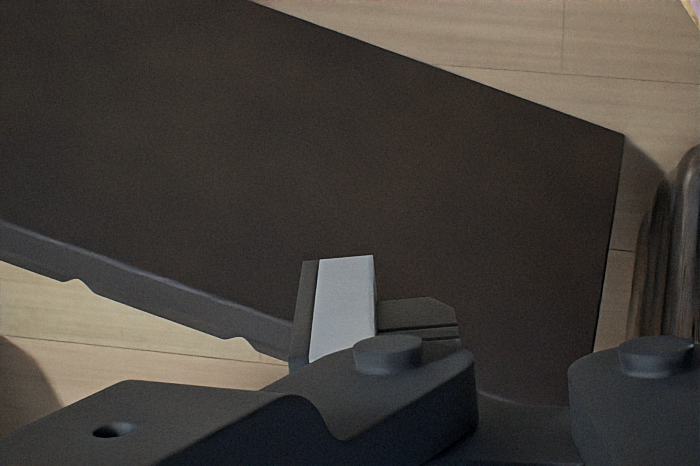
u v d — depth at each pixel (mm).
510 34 348
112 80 322
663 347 116
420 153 331
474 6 346
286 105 331
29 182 295
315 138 326
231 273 292
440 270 307
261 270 295
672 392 111
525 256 317
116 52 329
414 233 313
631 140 357
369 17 352
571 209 331
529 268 315
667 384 113
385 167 325
